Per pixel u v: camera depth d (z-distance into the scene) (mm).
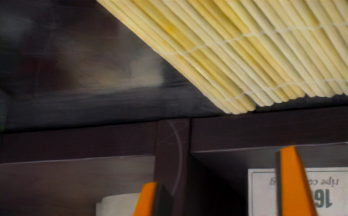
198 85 326
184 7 260
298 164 153
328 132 356
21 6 288
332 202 386
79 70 345
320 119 360
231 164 399
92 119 412
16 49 328
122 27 298
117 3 259
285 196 147
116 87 362
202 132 386
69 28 303
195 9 263
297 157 157
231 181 433
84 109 397
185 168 381
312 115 363
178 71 337
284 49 288
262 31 277
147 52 320
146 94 368
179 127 392
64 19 295
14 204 546
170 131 393
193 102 374
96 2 280
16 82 367
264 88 326
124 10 264
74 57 331
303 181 149
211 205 412
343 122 354
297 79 316
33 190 497
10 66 347
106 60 332
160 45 290
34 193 505
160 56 323
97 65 338
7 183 483
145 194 169
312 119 362
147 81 352
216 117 386
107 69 341
